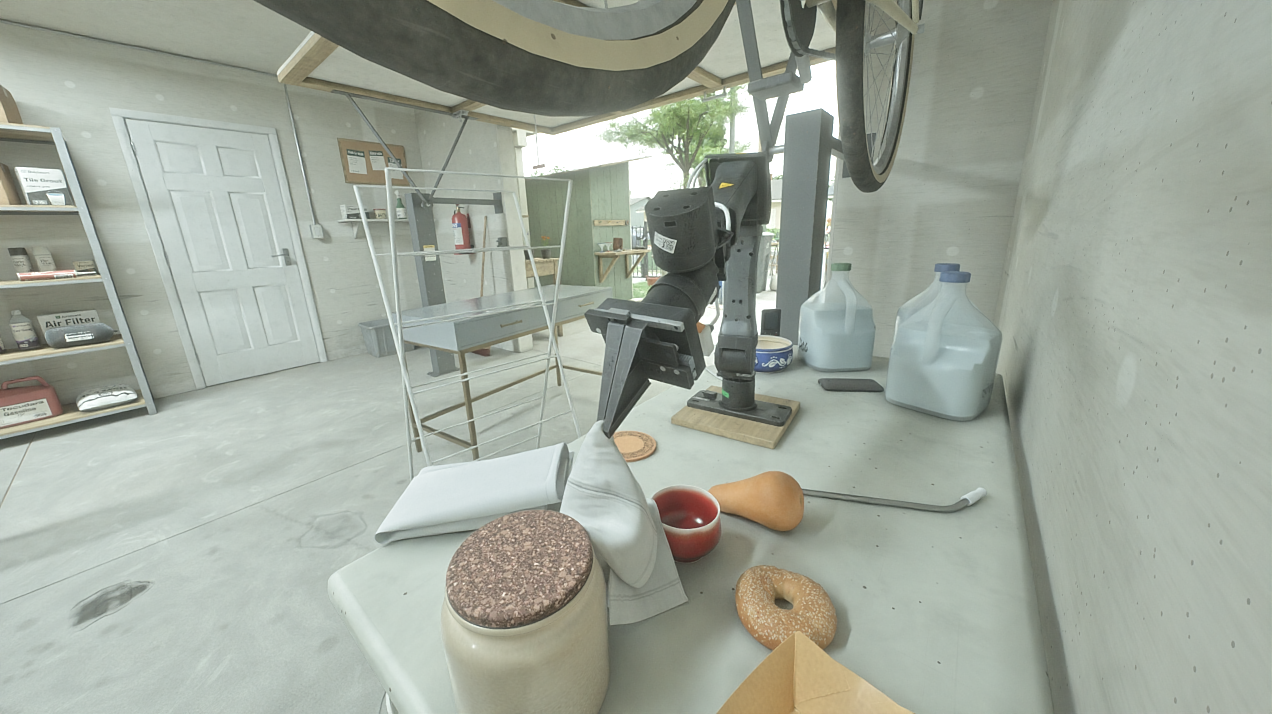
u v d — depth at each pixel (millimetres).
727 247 503
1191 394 234
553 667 269
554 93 245
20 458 2295
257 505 1798
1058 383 526
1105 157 484
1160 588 231
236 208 3369
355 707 999
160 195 3039
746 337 714
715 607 399
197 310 3266
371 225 4134
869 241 1950
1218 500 197
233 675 1083
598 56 259
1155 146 343
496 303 2174
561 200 5538
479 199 3522
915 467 613
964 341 743
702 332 454
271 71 3372
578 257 5562
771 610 363
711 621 385
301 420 2658
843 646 357
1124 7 506
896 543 470
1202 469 213
